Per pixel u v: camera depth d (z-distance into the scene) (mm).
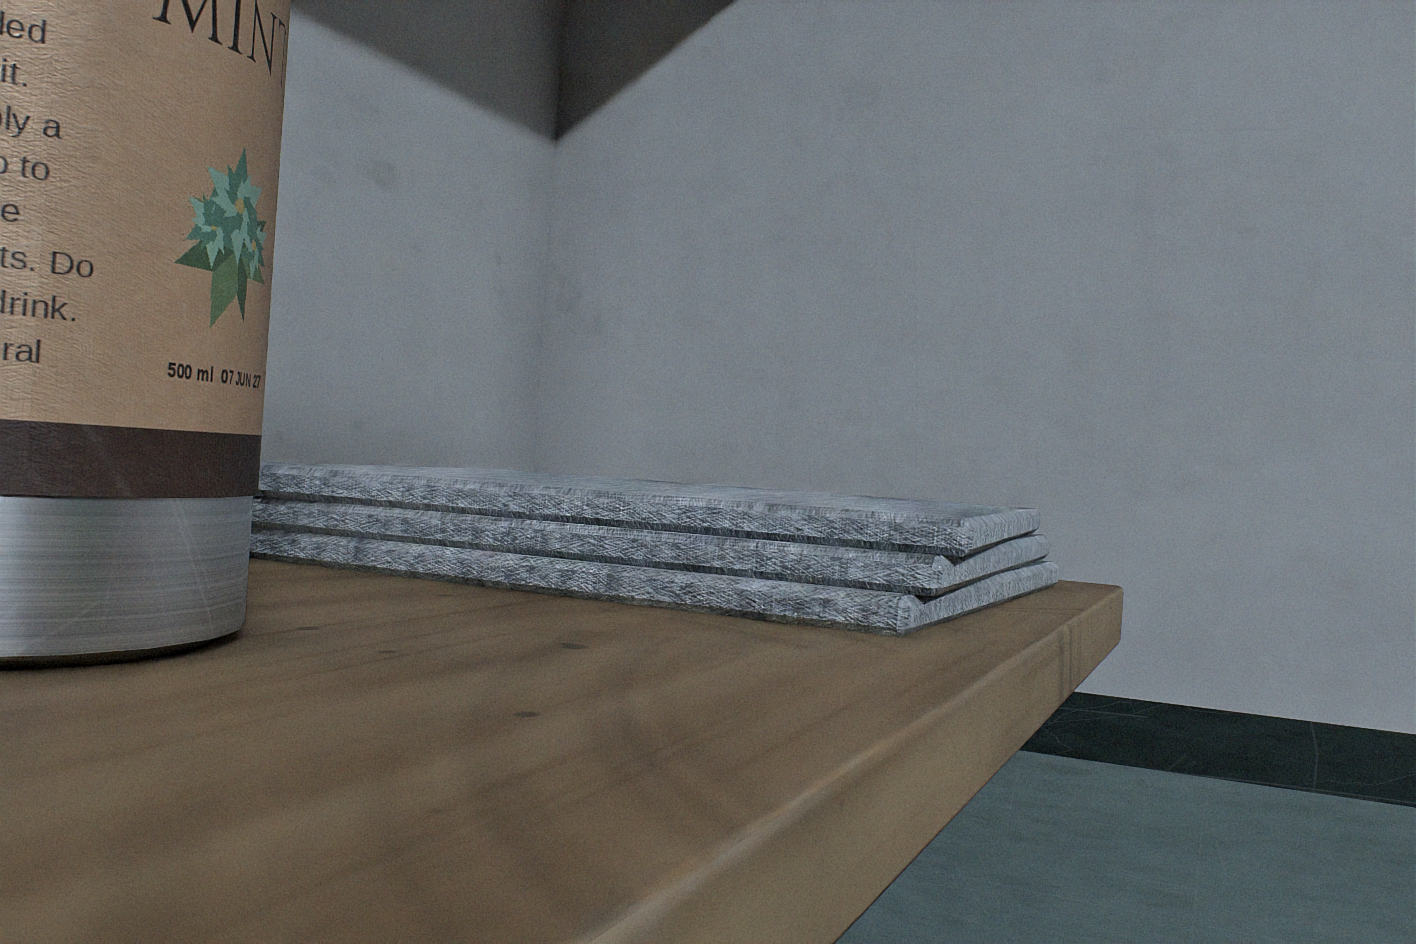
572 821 112
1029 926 489
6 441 156
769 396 535
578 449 570
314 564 318
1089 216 487
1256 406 463
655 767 134
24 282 157
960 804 197
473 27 514
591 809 116
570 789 123
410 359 490
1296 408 457
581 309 571
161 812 107
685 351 551
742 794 125
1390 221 447
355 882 93
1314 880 452
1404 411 444
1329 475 453
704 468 546
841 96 526
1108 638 391
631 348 561
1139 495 477
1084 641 334
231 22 176
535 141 563
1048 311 492
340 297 451
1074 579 486
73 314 160
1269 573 460
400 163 477
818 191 529
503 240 544
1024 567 367
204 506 178
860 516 271
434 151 496
